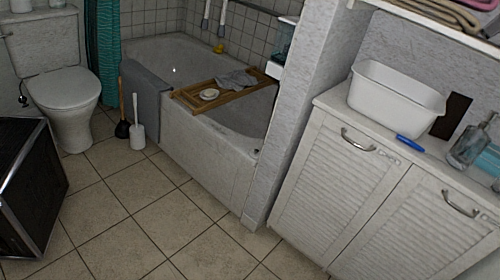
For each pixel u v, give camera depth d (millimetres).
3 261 898
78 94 1218
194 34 2195
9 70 1356
